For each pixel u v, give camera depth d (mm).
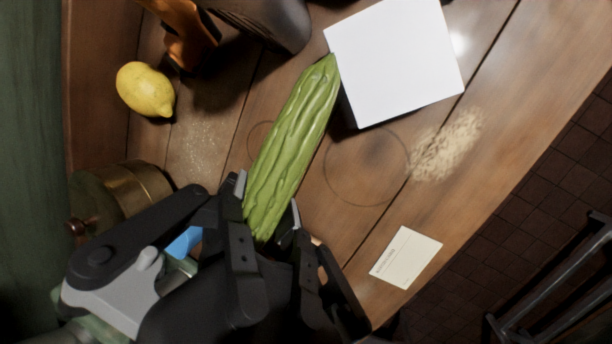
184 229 91
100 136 309
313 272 96
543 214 948
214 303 59
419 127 232
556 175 887
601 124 780
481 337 1245
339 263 313
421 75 164
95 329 232
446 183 241
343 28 169
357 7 213
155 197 277
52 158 273
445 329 1299
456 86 159
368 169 262
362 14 162
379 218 280
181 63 239
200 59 254
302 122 119
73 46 223
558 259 984
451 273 1174
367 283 311
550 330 986
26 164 245
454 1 188
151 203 269
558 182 892
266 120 278
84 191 237
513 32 181
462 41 196
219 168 321
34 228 285
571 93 181
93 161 315
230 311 58
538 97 190
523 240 1011
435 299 1253
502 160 217
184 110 308
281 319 70
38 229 292
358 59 173
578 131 813
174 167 347
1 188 229
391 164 252
